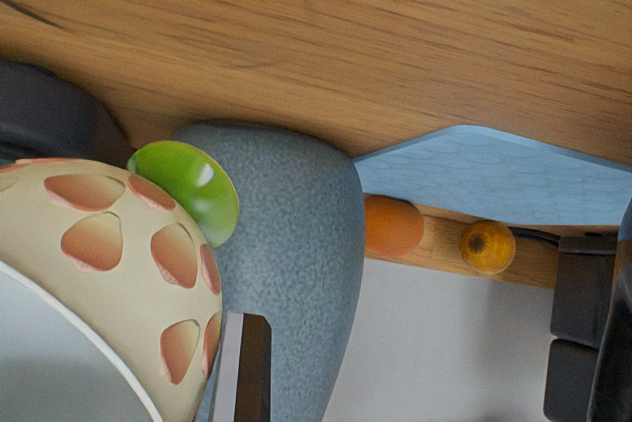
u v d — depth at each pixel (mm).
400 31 141
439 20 131
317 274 258
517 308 648
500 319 642
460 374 624
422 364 614
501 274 606
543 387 649
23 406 111
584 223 421
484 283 640
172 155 127
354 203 285
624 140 202
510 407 637
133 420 110
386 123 235
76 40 193
